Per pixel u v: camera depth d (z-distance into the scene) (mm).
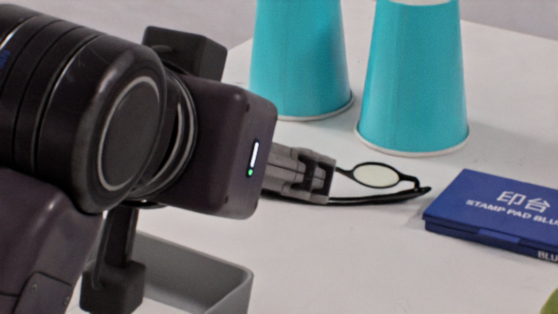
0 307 488
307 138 1031
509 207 900
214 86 604
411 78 980
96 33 519
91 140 494
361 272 856
